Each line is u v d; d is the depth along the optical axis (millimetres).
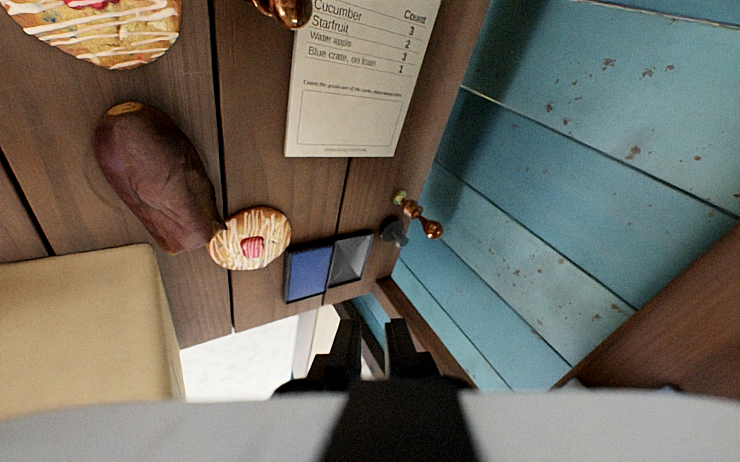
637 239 399
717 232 339
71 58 221
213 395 748
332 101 332
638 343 76
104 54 219
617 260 421
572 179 451
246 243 373
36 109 228
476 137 574
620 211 409
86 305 263
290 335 760
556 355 514
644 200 386
